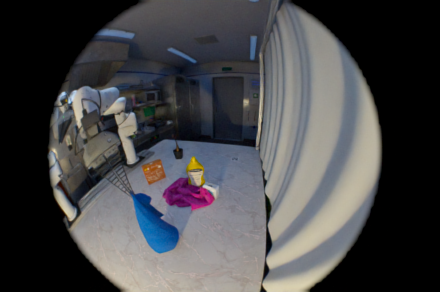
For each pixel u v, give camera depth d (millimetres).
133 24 456
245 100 3180
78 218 207
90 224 245
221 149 1081
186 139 2998
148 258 239
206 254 295
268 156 699
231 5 459
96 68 662
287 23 155
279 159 448
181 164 851
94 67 611
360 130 51
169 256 270
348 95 67
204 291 154
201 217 452
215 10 574
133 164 768
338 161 106
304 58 167
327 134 145
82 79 536
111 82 1202
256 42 1367
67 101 126
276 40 323
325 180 141
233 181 674
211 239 355
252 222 416
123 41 717
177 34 1090
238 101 3337
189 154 998
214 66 2927
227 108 3530
